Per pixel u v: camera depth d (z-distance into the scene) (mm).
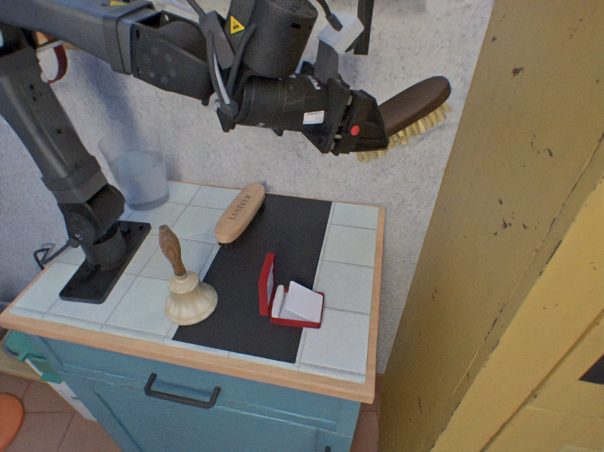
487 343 386
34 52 463
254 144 779
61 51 680
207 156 823
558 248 278
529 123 357
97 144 864
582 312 313
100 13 358
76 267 653
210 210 774
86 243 587
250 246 692
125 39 361
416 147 711
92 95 782
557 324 328
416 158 726
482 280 427
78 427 1208
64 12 360
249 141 777
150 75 374
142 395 690
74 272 645
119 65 378
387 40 604
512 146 392
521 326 339
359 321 572
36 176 974
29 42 474
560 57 312
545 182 309
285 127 411
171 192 821
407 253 886
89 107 803
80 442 1174
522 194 351
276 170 810
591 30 270
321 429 628
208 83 368
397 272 932
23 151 926
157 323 568
